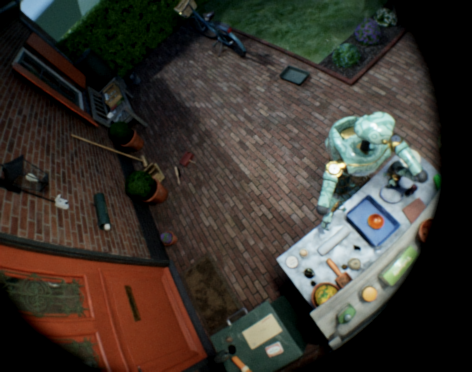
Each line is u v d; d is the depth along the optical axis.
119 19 5.092
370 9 2.988
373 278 0.893
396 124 2.157
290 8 3.922
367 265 1.160
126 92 5.038
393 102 2.273
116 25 5.141
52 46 4.532
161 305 2.123
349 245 1.264
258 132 3.013
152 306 2.013
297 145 2.648
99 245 1.932
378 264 0.911
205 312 2.219
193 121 3.763
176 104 4.226
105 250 1.947
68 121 3.078
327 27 3.247
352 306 0.808
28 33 3.963
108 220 2.097
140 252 2.363
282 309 1.360
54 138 2.493
